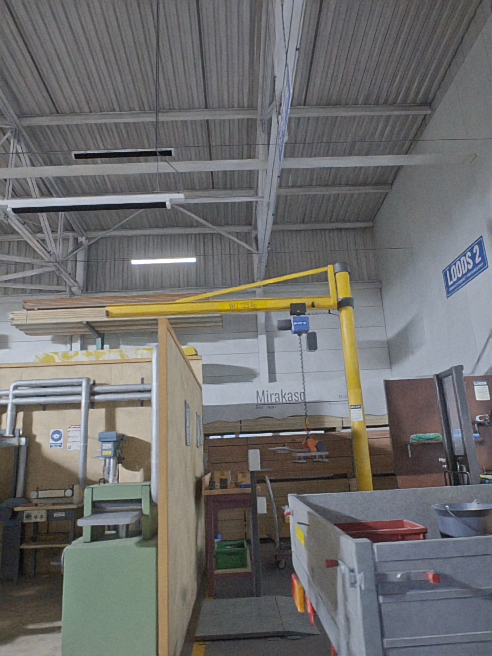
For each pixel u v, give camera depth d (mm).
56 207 4248
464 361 8531
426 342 10188
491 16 7143
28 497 5355
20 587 4615
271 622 3228
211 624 3246
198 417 4976
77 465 5460
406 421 5664
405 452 5565
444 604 1138
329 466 6647
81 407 5435
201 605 3807
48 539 5117
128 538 3024
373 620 1123
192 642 3042
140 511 2991
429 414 5692
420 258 10316
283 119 5066
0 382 5707
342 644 1346
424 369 10355
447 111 8740
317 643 2925
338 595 1378
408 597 1138
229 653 2842
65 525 5281
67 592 2729
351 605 1228
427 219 9865
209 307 5799
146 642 2667
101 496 3009
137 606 2716
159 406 2701
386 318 12776
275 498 6507
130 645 2661
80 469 5229
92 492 3020
